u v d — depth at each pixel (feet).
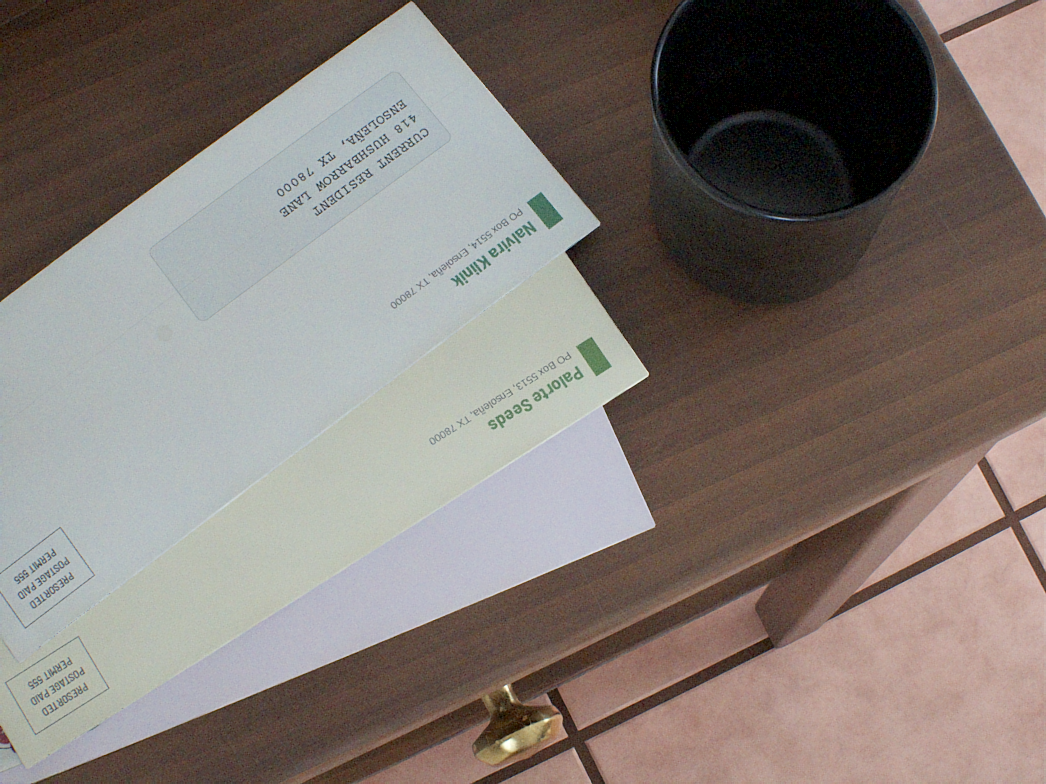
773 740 4.517
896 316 2.231
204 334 2.207
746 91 2.245
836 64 2.125
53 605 2.138
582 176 2.275
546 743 2.351
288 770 2.123
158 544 2.152
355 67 2.280
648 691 4.548
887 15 1.965
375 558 2.164
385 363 2.196
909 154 1.926
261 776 2.121
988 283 2.239
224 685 2.133
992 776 4.487
